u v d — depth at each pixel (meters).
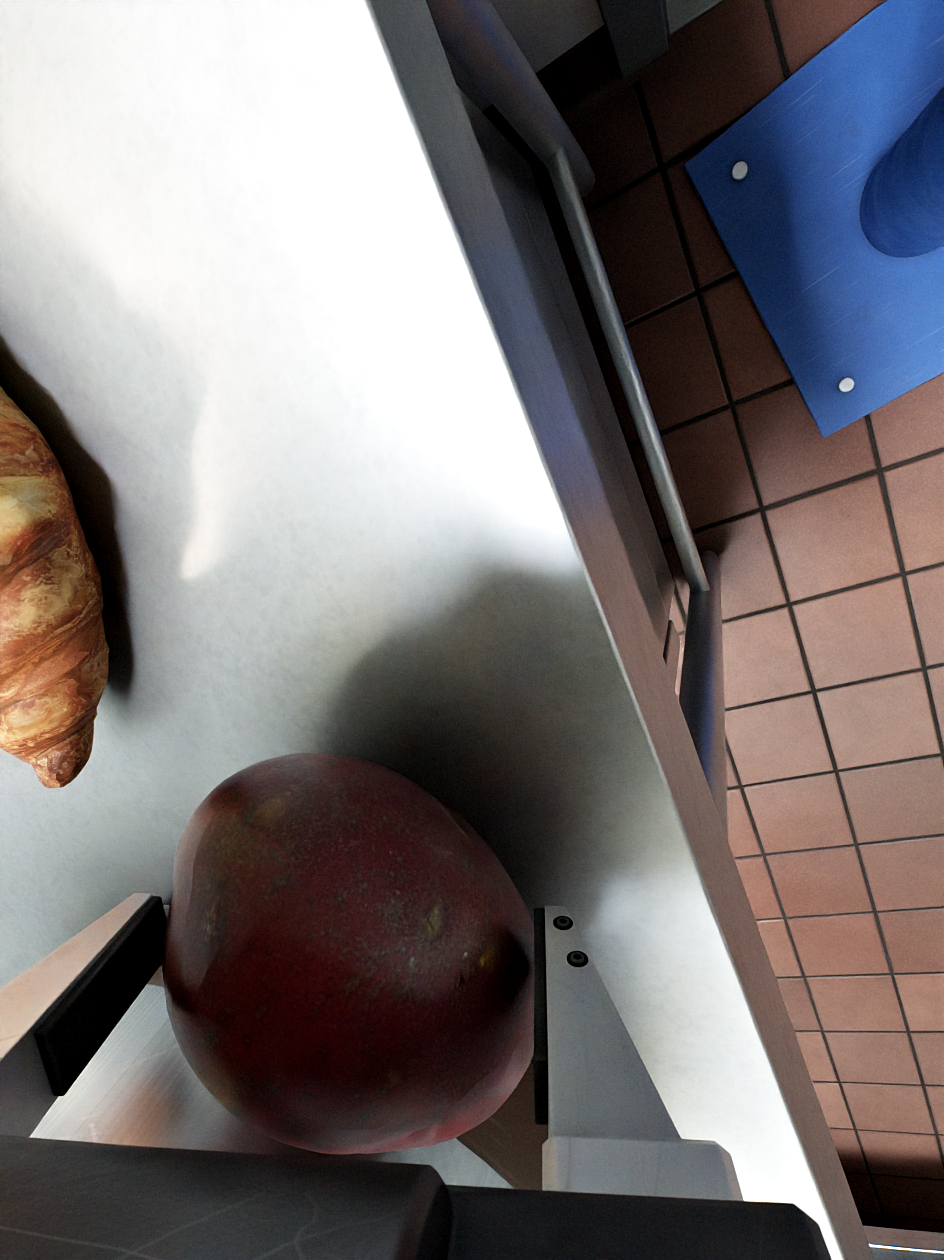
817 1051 1.325
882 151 0.720
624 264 0.858
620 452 0.837
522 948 0.118
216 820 0.108
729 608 1.005
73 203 0.119
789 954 1.245
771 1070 0.154
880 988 1.210
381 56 0.094
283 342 0.117
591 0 0.616
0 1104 0.087
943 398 0.807
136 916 0.118
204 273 0.116
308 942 0.094
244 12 0.097
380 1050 0.094
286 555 0.137
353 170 0.101
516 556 0.120
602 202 0.839
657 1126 0.077
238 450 0.130
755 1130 0.165
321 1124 0.096
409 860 0.106
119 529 0.149
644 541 0.823
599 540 0.132
